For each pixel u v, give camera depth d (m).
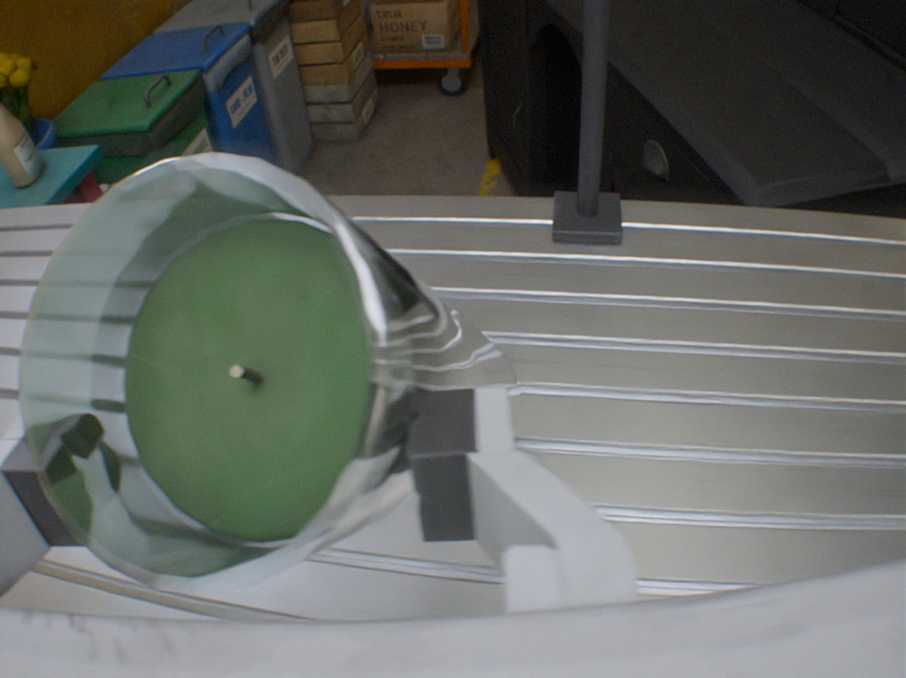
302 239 0.105
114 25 1.681
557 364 0.456
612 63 0.971
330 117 2.309
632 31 1.012
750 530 0.359
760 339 0.453
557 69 1.512
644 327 0.471
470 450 0.084
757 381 0.429
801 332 0.453
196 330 0.107
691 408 0.420
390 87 2.643
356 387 0.100
